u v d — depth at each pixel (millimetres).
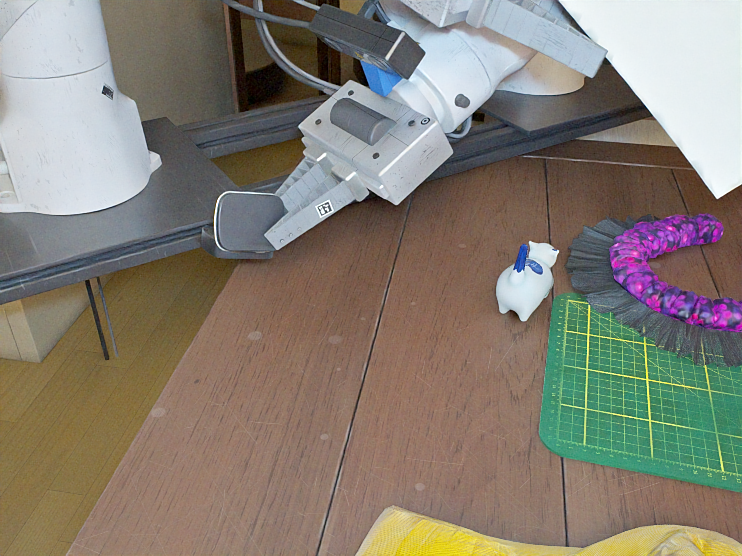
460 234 828
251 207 620
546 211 874
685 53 441
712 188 462
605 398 605
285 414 592
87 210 767
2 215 764
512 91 1074
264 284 744
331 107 678
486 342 669
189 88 2499
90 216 763
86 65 714
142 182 813
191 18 2456
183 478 537
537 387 620
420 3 493
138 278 2095
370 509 516
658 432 574
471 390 617
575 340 668
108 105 752
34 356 1777
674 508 518
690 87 448
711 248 806
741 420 585
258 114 1019
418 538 407
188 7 2424
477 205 884
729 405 599
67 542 1371
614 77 1129
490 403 604
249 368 638
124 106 785
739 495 527
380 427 581
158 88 2266
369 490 529
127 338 1870
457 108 635
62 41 688
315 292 733
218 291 2044
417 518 419
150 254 771
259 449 561
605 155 1004
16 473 1506
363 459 553
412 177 608
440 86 620
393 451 560
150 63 2197
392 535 416
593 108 1022
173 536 496
